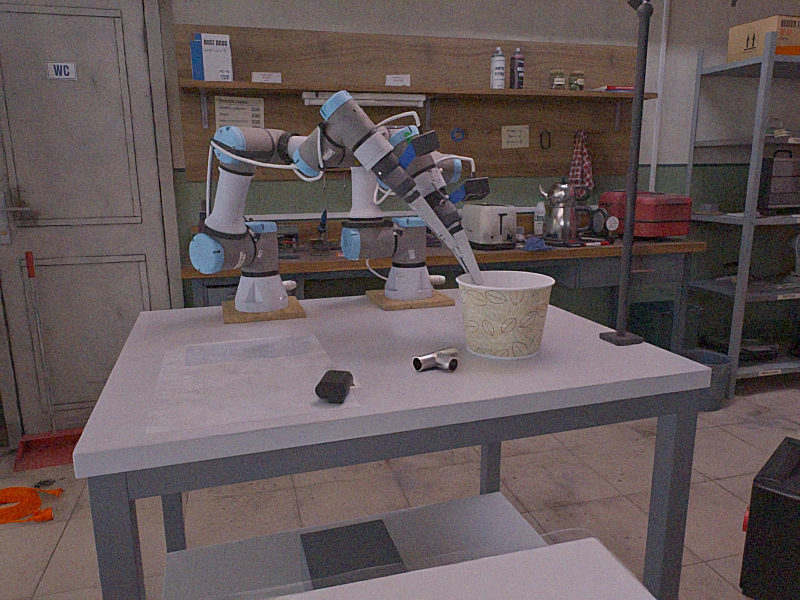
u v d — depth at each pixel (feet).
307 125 8.934
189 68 8.359
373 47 8.954
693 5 10.282
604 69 10.006
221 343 3.910
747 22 9.819
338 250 8.388
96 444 2.483
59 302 8.511
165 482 2.568
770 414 9.680
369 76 9.025
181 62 8.318
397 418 2.806
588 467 8.028
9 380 8.509
